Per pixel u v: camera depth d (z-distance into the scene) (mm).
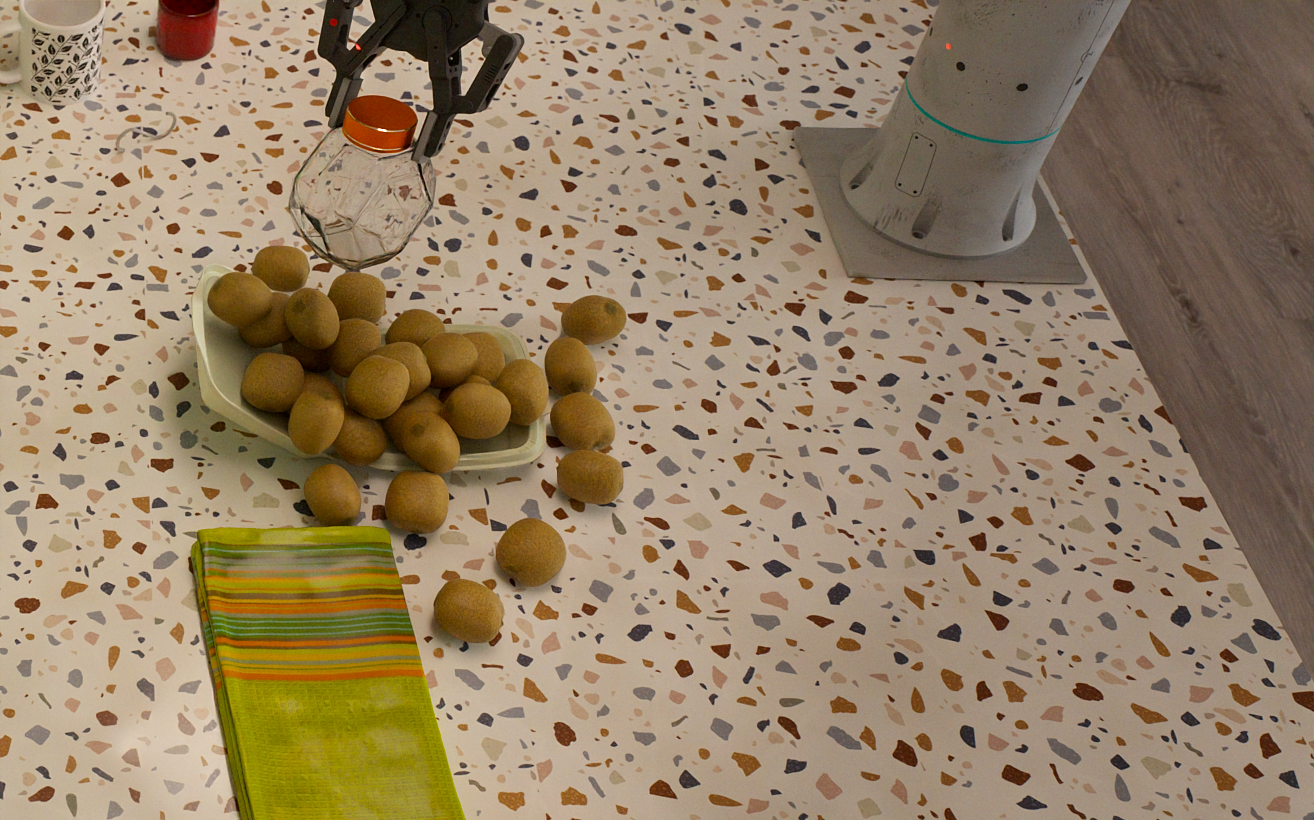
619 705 1411
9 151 1826
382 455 1545
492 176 1812
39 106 1873
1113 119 3032
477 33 1315
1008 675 1438
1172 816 1363
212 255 1731
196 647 1438
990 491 1558
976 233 1719
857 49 1951
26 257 1726
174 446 1574
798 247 1750
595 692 1418
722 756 1384
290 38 1954
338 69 1363
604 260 1735
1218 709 1424
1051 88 1615
